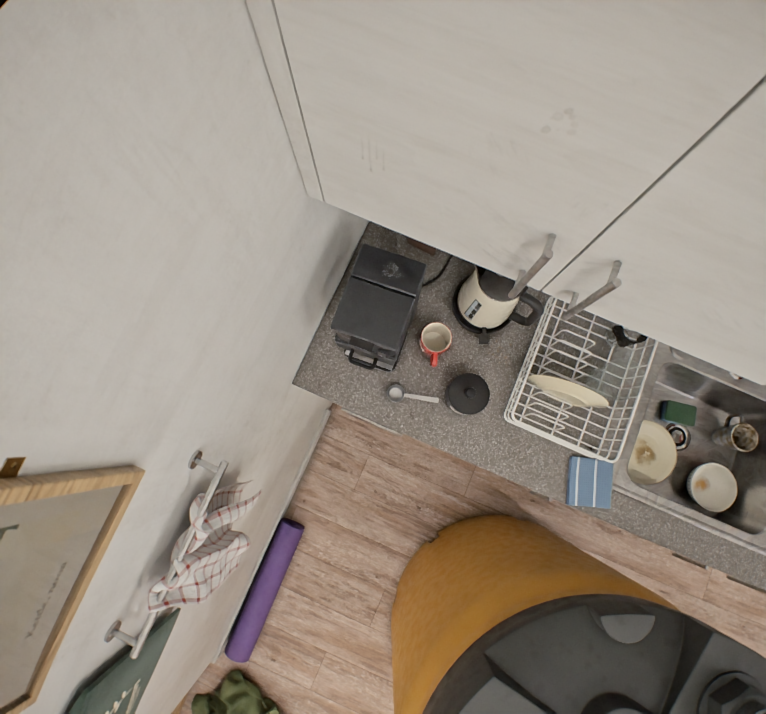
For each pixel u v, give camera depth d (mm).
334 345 1222
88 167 332
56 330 367
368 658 1916
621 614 886
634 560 1991
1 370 331
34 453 399
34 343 351
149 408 562
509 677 884
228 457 950
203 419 741
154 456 626
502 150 464
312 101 516
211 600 1351
